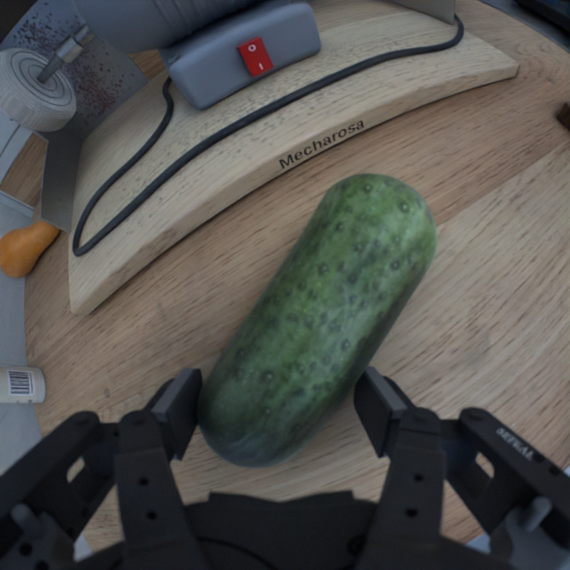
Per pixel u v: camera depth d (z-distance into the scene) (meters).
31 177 0.269
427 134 0.139
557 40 0.112
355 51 0.149
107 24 0.077
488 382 0.098
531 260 0.103
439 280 0.118
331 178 0.149
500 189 0.117
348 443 0.111
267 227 0.153
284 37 0.132
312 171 0.154
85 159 0.226
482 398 0.097
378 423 0.078
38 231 0.212
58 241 0.237
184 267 0.163
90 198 0.193
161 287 0.165
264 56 0.138
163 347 0.154
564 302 0.090
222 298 0.150
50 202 0.172
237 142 0.150
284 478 0.114
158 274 0.169
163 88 0.200
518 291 0.103
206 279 0.156
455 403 0.101
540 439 0.077
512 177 0.115
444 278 0.118
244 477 0.120
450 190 0.127
